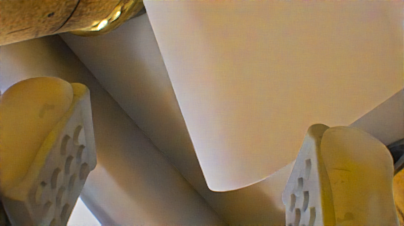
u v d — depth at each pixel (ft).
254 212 0.669
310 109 0.344
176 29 0.299
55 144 0.170
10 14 0.433
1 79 0.700
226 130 0.303
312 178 0.182
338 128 0.193
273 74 0.325
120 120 0.670
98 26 0.620
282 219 0.640
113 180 0.608
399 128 0.493
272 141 0.316
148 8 0.313
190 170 0.728
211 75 0.299
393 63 0.432
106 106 0.676
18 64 0.681
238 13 0.312
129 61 0.743
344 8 0.391
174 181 0.633
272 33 0.330
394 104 0.490
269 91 0.320
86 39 0.799
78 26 0.585
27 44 0.696
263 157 0.309
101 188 0.611
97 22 0.610
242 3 0.316
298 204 0.198
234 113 0.302
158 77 0.711
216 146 0.307
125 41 0.735
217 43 0.299
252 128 0.307
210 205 0.658
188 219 0.594
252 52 0.315
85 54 0.813
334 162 0.176
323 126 0.197
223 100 0.301
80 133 0.194
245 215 0.683
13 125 0.169
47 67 0.679
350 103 0.377
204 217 0.609
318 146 0.187
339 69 0.374
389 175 0.176
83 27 0.613
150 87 0.729
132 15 0.603
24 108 0.176
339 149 0.180
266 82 0.320
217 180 0.316
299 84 0.340
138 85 0.746
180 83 0.311
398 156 0.470
